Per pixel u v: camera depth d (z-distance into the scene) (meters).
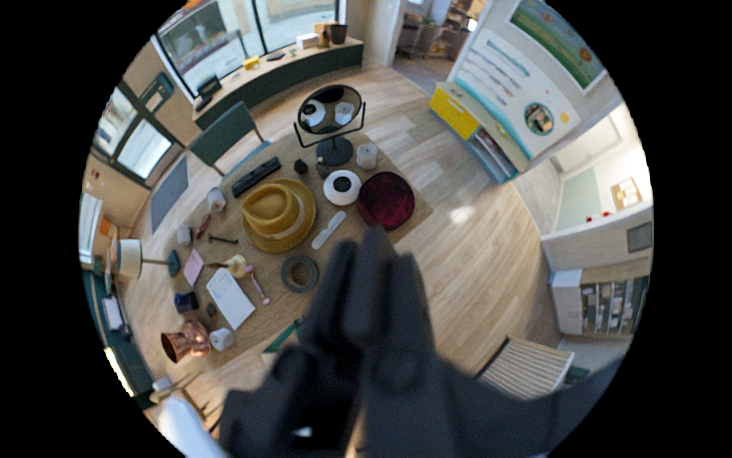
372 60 1.935
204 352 0.310
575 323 0.869
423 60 2.162
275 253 0.512
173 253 0.426
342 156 0.592
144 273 0.885
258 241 0.509
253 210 0.441
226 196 0.532
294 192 0.557
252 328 0.445
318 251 0.528
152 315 0.788
